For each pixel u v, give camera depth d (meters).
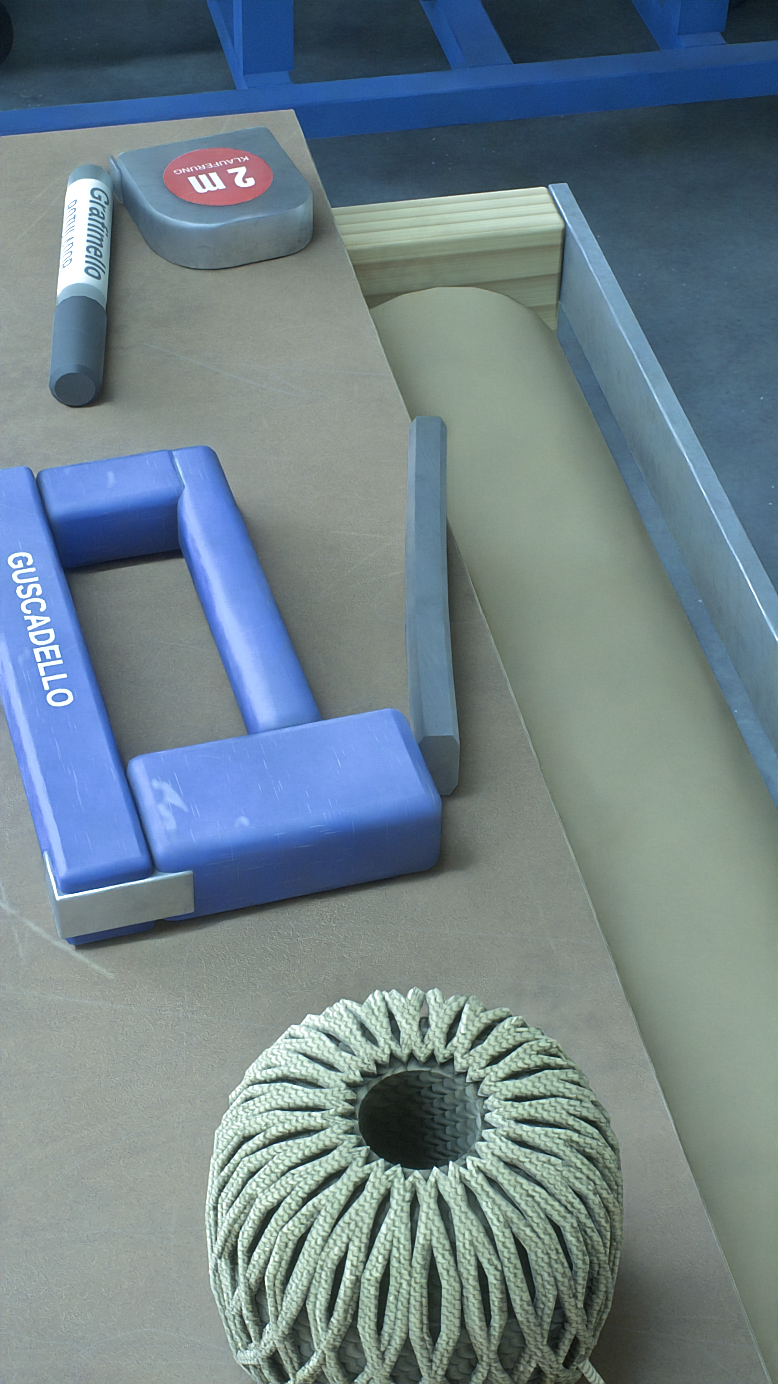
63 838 0.638
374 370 0.841
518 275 0.989
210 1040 0.626
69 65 2.695
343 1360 0.504
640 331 0.922
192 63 2.704
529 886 0.667
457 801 0.690
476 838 0.680
